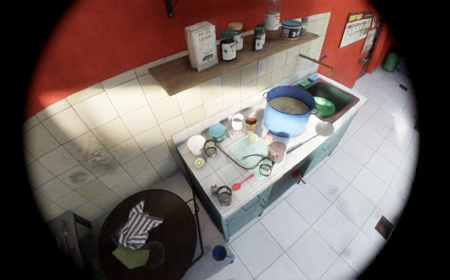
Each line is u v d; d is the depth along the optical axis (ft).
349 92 4.653
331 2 4.000
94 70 2.131
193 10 2.411
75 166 2.718
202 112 3.733
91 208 3.450
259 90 4.437
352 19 4.996
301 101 3.907
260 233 4.923
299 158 3.347
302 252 4.452
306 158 4.977
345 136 7.108
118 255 2.609
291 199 5.533
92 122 2.498
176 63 2.565
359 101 4.361
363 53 7.457
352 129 7.340
